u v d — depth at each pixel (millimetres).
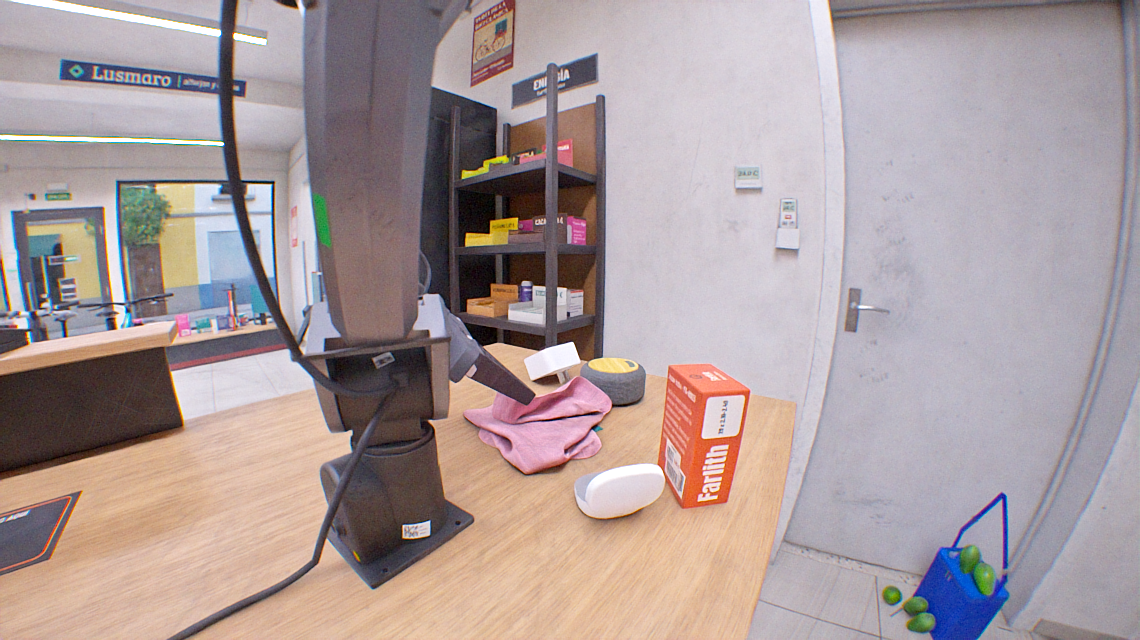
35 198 1864
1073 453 508
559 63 1358
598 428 436
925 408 857
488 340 1773
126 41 1227
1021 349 631
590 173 1372
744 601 178
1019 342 634
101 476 217
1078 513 439
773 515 256
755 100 938
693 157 1112
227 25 68
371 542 205
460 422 451
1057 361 555
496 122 1595
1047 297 563
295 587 175
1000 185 610
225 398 2536
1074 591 418
